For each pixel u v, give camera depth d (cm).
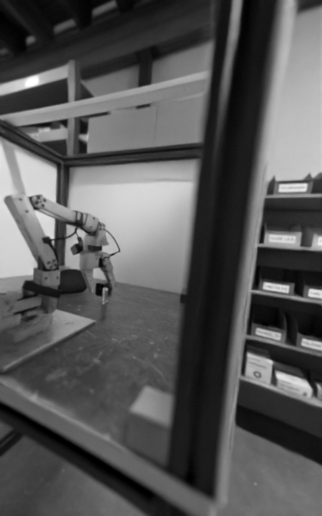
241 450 108.2
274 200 98.3
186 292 15.0
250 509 85.7
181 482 16.0
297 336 92.9
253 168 13.0
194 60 144.8
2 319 32.0
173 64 150.7
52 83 120.3
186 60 147.0
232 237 13.6
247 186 13.1
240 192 13.3
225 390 14.5
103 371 27.9
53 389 23.9
